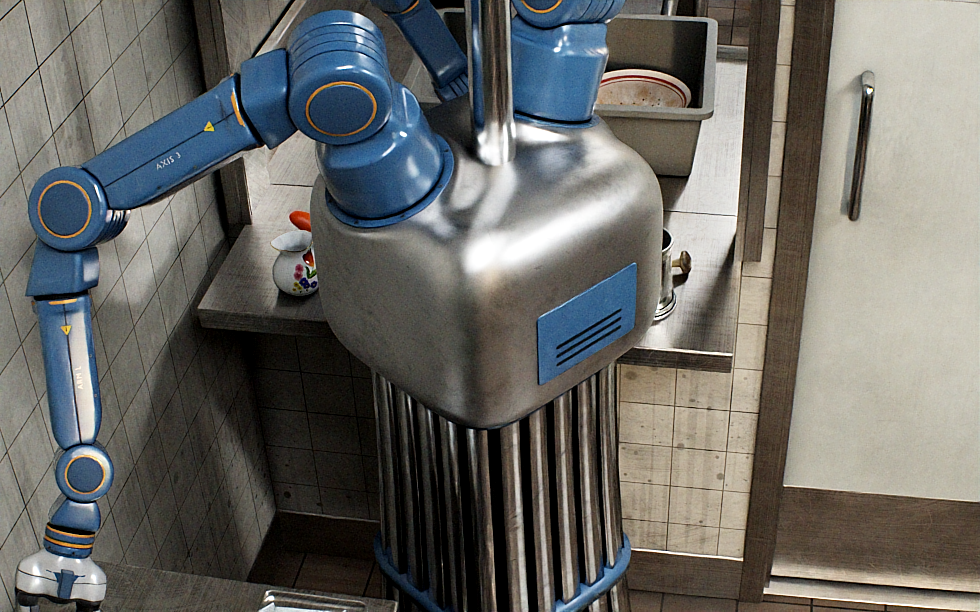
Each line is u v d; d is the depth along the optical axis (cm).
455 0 320.5
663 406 261.1
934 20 213.6
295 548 302.3
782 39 213.8
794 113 220.0
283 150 269.1
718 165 259.6
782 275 238.4
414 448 190.2
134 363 219.6
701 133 269.0
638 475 272.4
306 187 258.1
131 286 216.2
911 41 216.4
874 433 264.0
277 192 257.1
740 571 282.6
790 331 245.0
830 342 253.4
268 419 281.2
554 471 190.0
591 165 169.5
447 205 162.7
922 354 251.3
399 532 204.0
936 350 250.2
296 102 150.9
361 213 163.6
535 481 186.8
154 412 228.9
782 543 285.0
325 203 168.6
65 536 163.0
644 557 284.9
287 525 298.3
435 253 160.0
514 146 169.9
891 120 225.2
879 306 246.9
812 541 283.2
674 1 312.9
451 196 163.4
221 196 250.5
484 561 191.4
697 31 275.2
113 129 204.9
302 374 272.3
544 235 162.0
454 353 164.3
